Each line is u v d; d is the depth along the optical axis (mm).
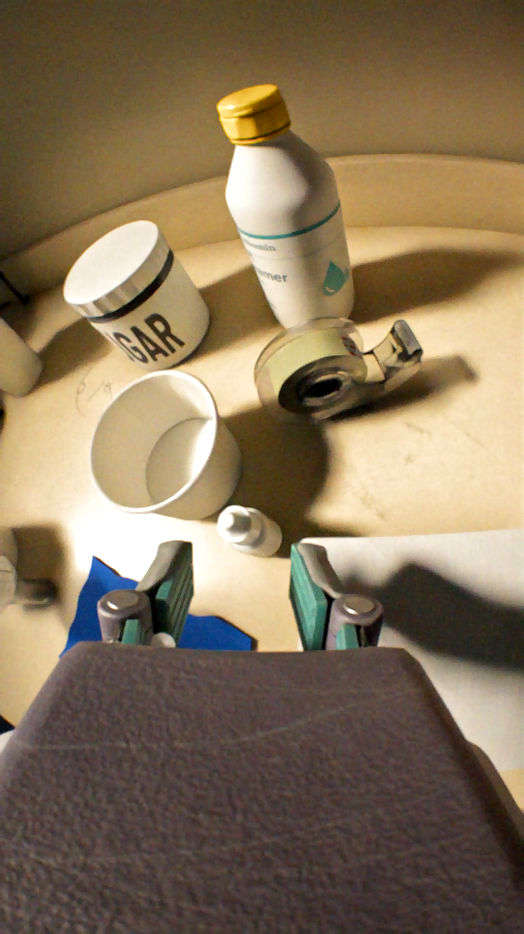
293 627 203
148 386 223
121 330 243
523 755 111
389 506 207
